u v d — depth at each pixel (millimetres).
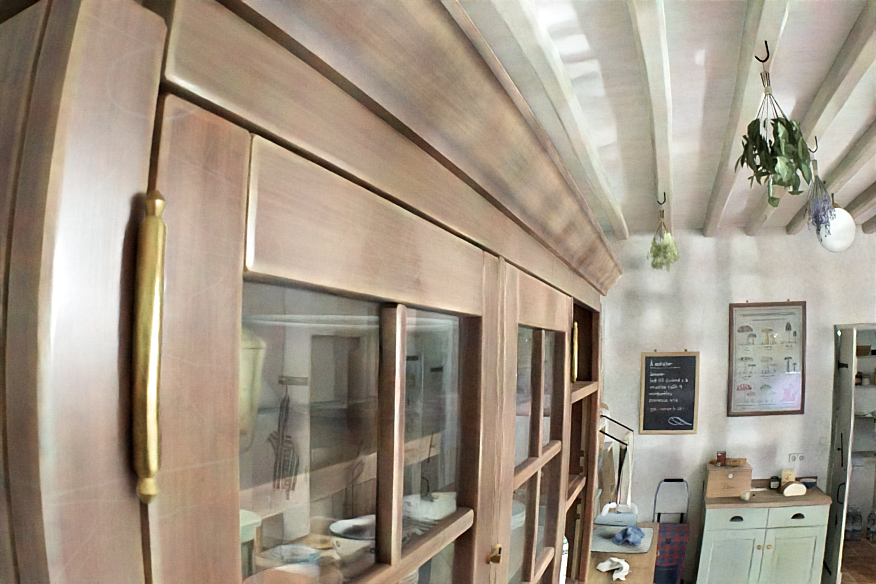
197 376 233
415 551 430
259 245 271
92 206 188
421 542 447
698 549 4035
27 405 167
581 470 1490
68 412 176
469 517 541
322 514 855
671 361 4512
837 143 2368
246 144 263
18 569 171
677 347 4508
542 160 631
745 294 4313
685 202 3748
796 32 1518
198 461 230
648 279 4653
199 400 233
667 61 1749
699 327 4449
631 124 2485
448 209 492
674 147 2723
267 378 754
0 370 176
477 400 566
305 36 289
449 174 496
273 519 749
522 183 626
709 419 4341
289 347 799
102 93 190
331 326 896
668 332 4549
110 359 194
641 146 2754
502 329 631
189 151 230
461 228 519
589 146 2620
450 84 408
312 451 441
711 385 4364
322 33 301
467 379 572
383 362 410
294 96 297
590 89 2168
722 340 4361
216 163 245
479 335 571
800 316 4095
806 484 3783
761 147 1475
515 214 659
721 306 4388
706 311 4436
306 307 838
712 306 4419
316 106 315
